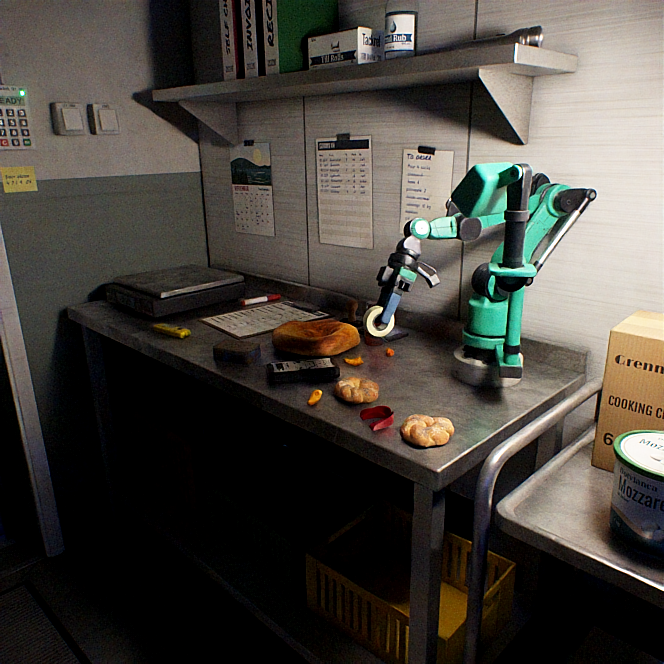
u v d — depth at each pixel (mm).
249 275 2011
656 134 1070
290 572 1483
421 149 1431
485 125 1299
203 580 1902
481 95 1288
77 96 1765
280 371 1224
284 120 1741
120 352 2048
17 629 1713
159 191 2020
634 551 790
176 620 1745
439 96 1361
